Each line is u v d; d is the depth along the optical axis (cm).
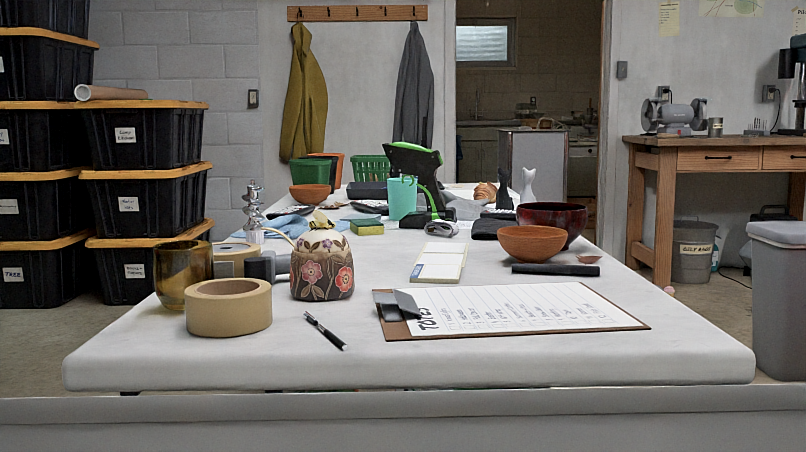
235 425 39.7
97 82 422.5
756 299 265.9
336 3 416.1
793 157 374.7
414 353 74.9
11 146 345.8
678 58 422.0
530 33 770.4
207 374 74.3
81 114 350.2
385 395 40.1
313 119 418.7
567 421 40.0
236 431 39.6
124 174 349.4
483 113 782.5
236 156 429.8
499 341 78.2
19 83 342.8
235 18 416.8
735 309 348.2
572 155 575.4
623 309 89.3
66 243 360.3
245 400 40.0
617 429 39.9
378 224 147.4
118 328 84.3
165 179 350.6
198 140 409.3
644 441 39.8
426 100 417.1
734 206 436.4
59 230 364.4
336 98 425.0
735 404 40.2
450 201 179.8
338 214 178.3
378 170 234.9
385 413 39.9
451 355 74.5
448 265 113.8
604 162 433.1
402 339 78.5
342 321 86.3
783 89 425.1
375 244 136.9
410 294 97.2
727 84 424.5
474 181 737.8
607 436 39.8
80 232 380.5
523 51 773.5
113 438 39.5
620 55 421.6
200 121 410.2
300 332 82.1
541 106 783.1
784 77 400.6
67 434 39.5
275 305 93.8
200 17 416.7
